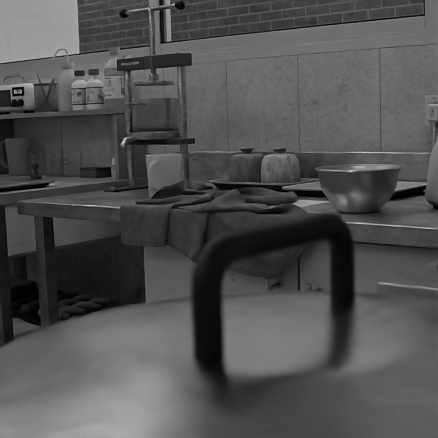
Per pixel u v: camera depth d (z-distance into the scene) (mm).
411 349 265
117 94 2548
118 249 2761
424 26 2018
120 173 2537
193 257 1675
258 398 232
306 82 2214
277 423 219
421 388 236
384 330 286
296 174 2108
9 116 2839
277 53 2291
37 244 2104
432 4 1997
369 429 214
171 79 2521
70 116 2838
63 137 2874
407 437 211
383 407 225
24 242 2261
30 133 2989
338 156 2157
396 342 272
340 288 324
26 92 2848
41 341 318
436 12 1993
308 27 2236
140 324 310
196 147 2489
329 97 2174
